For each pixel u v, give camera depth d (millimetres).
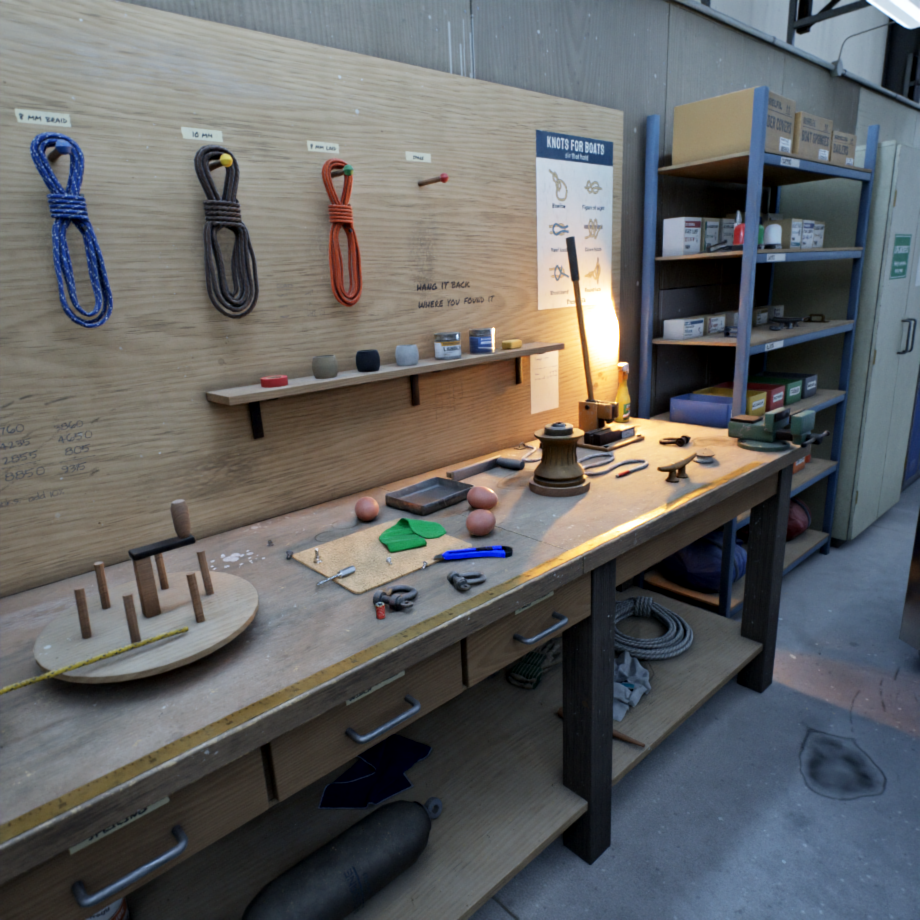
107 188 1272
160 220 1345
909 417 3652
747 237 2208
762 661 2233
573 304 2286
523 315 2126
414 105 1708
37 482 1278
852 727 2077
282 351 1579
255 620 1123
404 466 1899
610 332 2462
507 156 1959
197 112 1357
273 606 1170
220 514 1545
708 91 2662
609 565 1455
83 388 1304
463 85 1803
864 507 3368
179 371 1424
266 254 1510
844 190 2990
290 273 1558
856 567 3158
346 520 1586
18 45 1142
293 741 956
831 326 2808
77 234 1251
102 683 963
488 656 1225
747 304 2257
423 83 1715
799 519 3162
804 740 2032
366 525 1544
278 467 1626
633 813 1795
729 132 2236
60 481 1305
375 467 1829
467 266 1928
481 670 1218
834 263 3086
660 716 1886
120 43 1244
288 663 987
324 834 1543
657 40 2380
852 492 3252
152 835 833
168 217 1355
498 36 1883
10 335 1208
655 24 2356
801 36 3604
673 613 2379
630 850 1680
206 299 1436
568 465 1679
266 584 1260
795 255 2443
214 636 973
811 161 2402
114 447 1362
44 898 756
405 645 1021
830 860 1620
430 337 1880
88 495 1344
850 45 4049
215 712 880
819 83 3332
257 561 1372
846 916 1479
